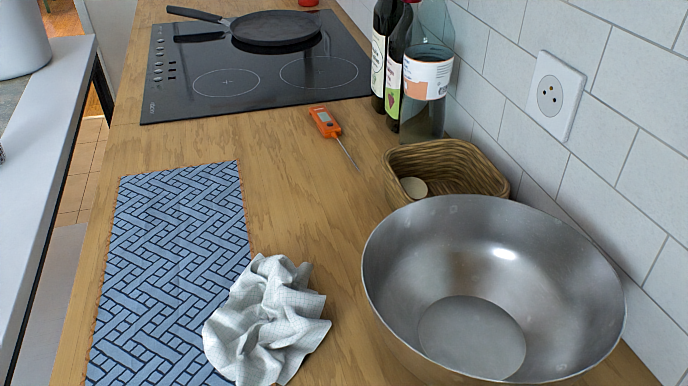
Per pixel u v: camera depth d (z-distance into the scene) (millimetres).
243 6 1550
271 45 1263
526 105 648
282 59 1201
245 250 680
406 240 596
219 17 1362
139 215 743
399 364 538
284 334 554
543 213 567
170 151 886
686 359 483
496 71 723
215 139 917
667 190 470
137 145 903
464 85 826
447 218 607
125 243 695
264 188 794
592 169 562
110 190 796
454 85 862
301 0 1529
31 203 812
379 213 741
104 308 604
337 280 635
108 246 691
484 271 611
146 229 718
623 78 499
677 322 485
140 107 1021
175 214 744
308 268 614
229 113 990
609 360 540
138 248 687
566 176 608
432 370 429
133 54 1247
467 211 603
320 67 1161
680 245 467
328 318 587
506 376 520
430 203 593
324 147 891
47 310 1461
